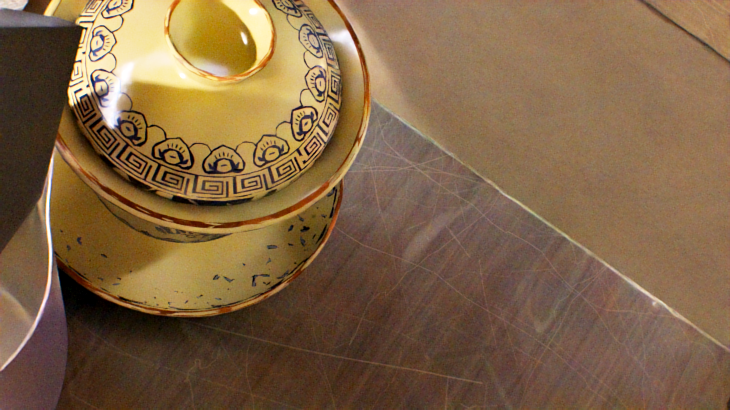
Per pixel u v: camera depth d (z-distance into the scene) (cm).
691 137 67.2
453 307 49.5
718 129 65.7
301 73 41.7
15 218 7.5
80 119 40.2
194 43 40.5
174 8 39.7
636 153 70.3
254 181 40.5
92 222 46.4
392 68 76.4
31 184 7.6
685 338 51.4
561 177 75.3
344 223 49.7
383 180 50.8
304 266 46.4
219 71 40.3
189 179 40.0
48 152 7.7
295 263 46.7
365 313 48.5
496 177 78.6
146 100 40.0
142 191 40.3
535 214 51.9
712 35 61.5
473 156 78.4
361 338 48.1
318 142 41.7
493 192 51.8
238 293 45.9
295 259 46.8
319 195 41.2
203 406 45.7
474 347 49.1
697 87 64.4
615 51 65.6
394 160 51.3
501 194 51.9
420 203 50.8
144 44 40.5
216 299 45.7
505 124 74.5
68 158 39.7
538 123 72.9
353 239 49.6
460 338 49.1
